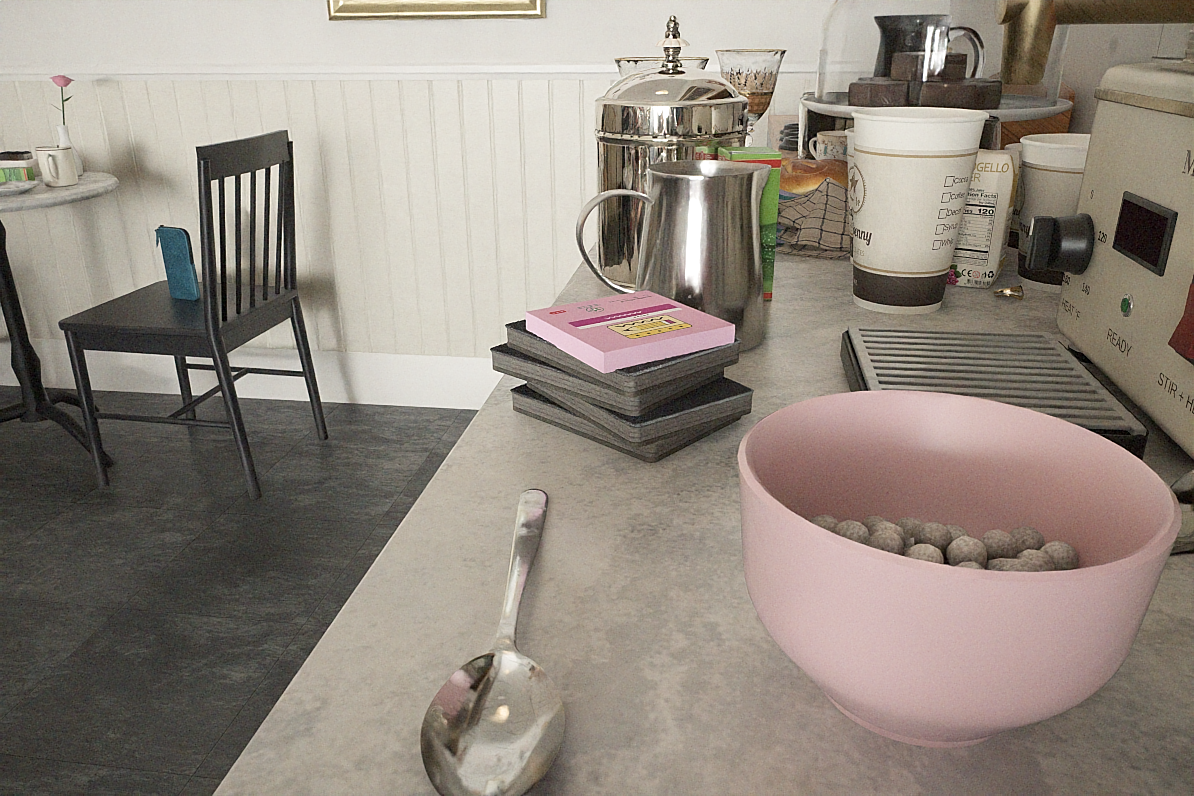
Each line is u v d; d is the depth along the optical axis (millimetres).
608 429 431
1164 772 249
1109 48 1271
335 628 312
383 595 330
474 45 2471
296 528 2192
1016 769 250
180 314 2285
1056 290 695
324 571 2016
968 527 310
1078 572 206
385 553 357
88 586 1970
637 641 304
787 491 303
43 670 1711
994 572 206
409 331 2820
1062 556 275
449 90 2526
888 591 216
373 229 2712
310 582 1977
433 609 322
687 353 433
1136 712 270
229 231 2784
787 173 1011
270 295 2442
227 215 2765
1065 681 221
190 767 1481
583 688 282
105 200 2807
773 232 660
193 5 2543
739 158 637
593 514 384
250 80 2598
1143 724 266
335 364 2888
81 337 2253
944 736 246
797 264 786
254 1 2514
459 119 2552
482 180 2607
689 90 660
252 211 2238
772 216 655
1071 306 530
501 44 2459
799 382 525
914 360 492
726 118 667
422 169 2621
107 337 2238
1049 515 290
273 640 1789
